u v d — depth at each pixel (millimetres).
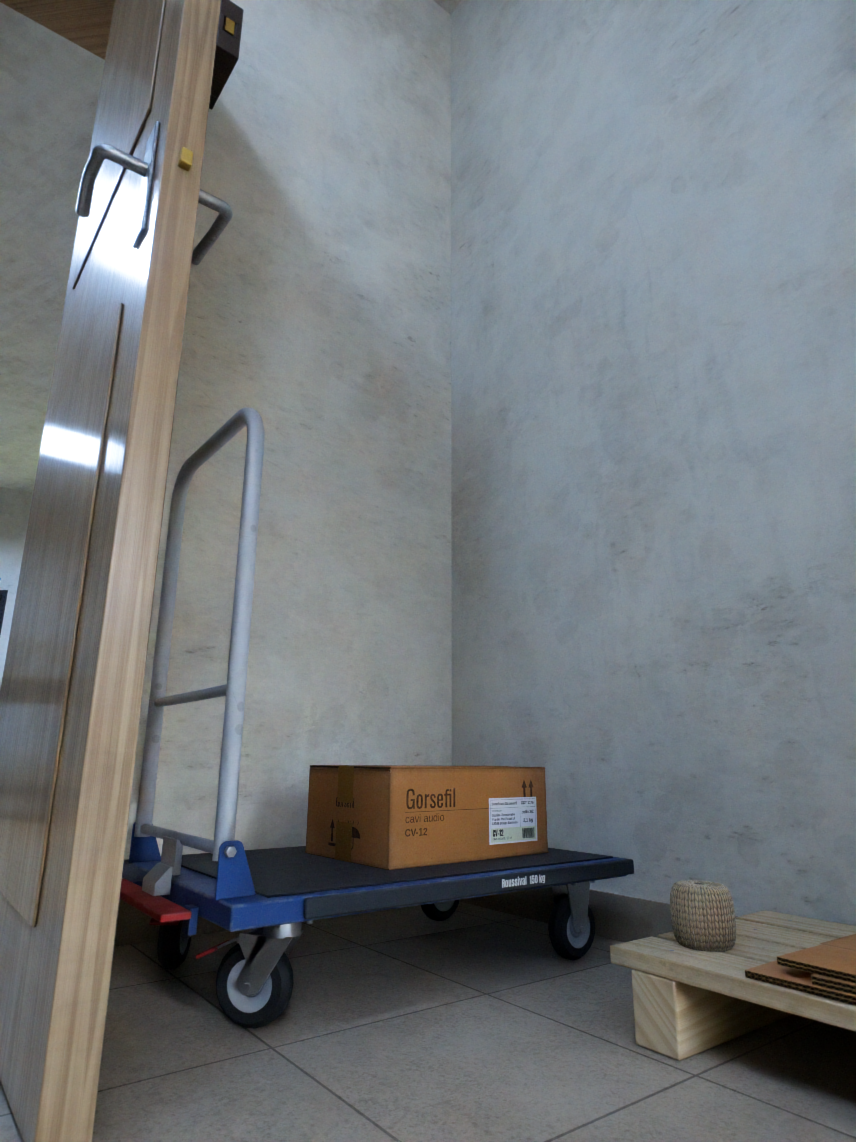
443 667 1810
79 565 789
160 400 750
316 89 1955
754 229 1323
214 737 1416
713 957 820
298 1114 654
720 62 1453
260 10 1889
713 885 879
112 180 1102
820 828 1061
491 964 1142
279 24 1921
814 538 1140
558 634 1549
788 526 1177
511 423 1796
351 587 1689
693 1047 793
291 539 1616
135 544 703
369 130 2051
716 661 1240
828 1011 669
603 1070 753
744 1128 635
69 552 855
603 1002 966
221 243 1664
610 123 1687
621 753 1367
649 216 1539
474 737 1711
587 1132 626
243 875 865
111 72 1374
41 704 836
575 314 1674
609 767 1383
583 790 1424
